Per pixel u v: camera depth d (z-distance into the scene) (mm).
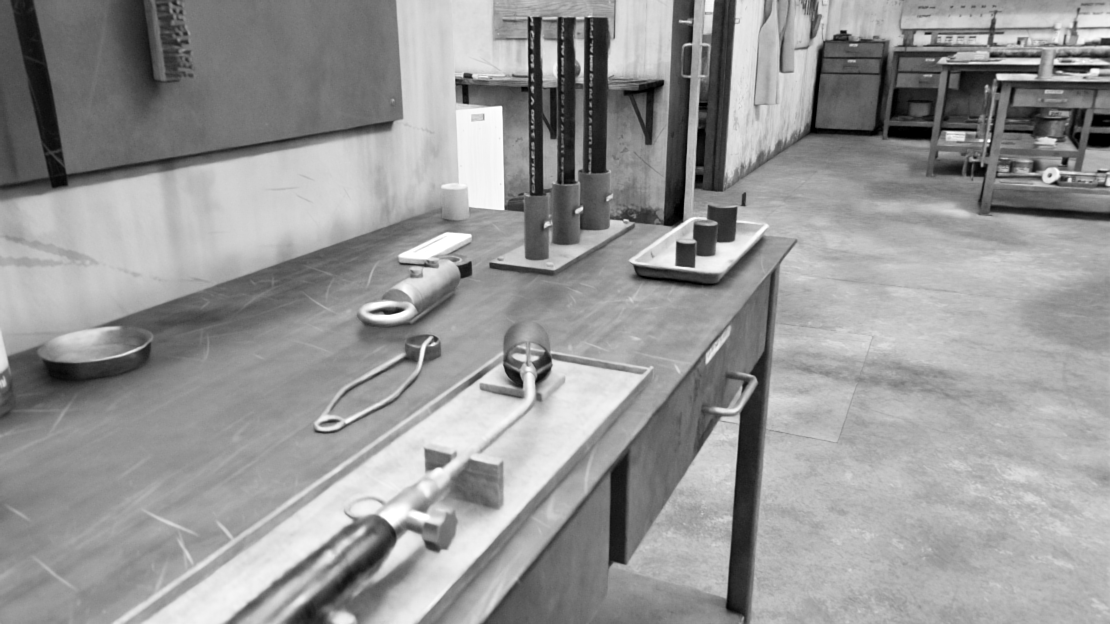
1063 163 7261
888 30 9243
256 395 791
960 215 5470
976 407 2775
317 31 1207
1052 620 1802
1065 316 3619
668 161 4971
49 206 908
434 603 491
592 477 648
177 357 880
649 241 1341
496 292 1090
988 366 3101
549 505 611
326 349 901
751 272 1176
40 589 525
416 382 819
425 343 858
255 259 1184
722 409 965
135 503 616
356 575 476
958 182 6565
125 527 587
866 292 3938
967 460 2443
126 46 942
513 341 774
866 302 3799
